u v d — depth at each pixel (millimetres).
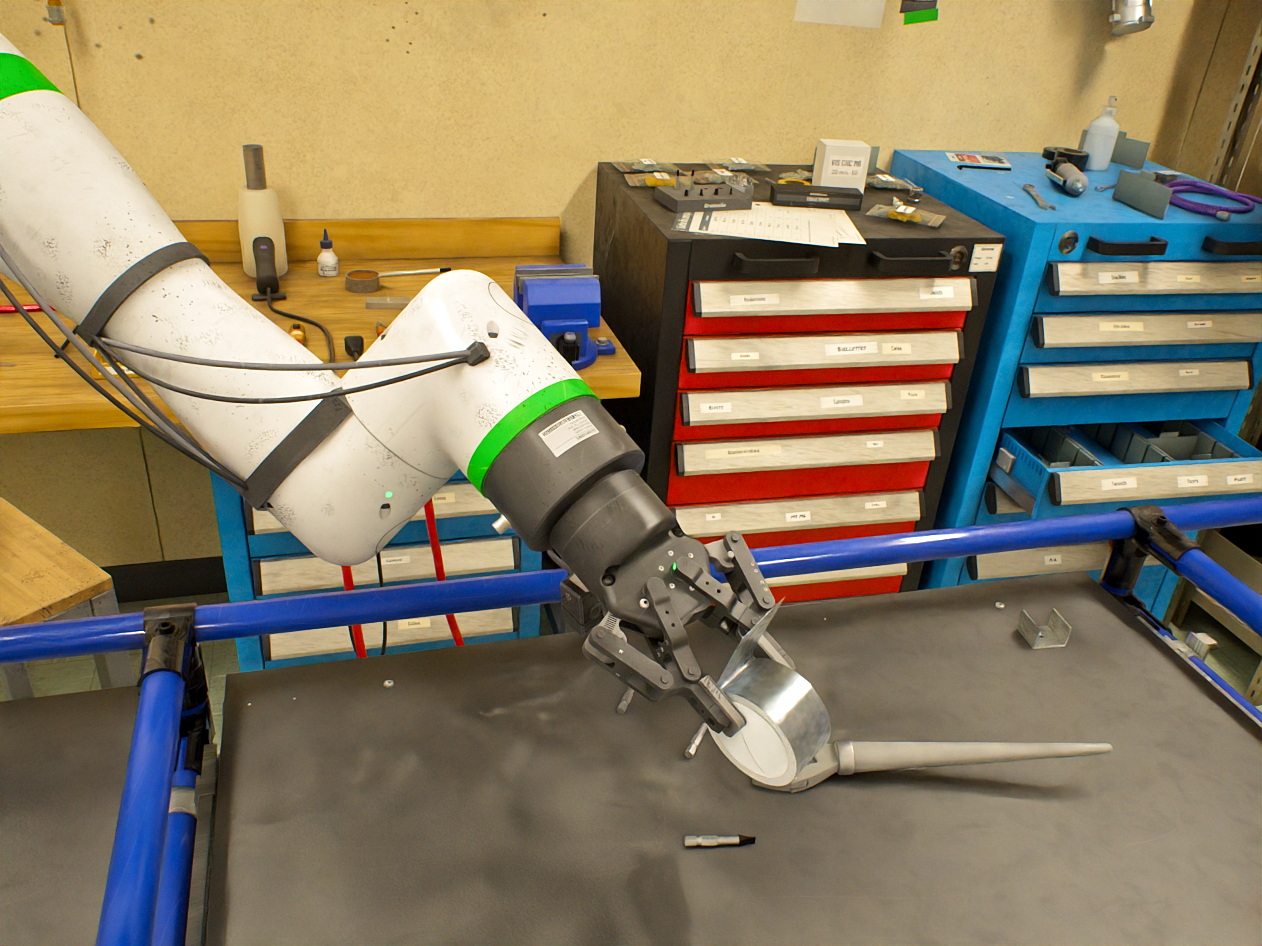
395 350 688
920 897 697
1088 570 2295
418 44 1943
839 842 733
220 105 1903
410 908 662
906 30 2188
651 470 1903
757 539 2047
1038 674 913
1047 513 1950
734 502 1989
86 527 2237
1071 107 2387
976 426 2046
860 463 1969
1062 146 2431
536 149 2100
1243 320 2019
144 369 712
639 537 645
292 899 662
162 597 2365
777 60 2145
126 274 689
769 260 1703
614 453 656
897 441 1986
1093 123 2224
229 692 824
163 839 614
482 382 664
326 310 1824
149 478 2228
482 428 662
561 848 712
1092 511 1974
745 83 2150
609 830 728
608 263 2099
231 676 840
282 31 1871
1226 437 2141
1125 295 1948
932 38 2213
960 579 2222
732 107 2168
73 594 1044
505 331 682
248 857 688
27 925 634
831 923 674
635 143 2150
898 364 1877
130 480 2212
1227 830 768
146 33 1815
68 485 2180
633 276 1914
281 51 1886
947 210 1979
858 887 700
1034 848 740
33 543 1113
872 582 2180
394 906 663
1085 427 2309
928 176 2172
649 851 715
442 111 2014
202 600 2372
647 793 761
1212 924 694
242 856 688
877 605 988
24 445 2113
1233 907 707
